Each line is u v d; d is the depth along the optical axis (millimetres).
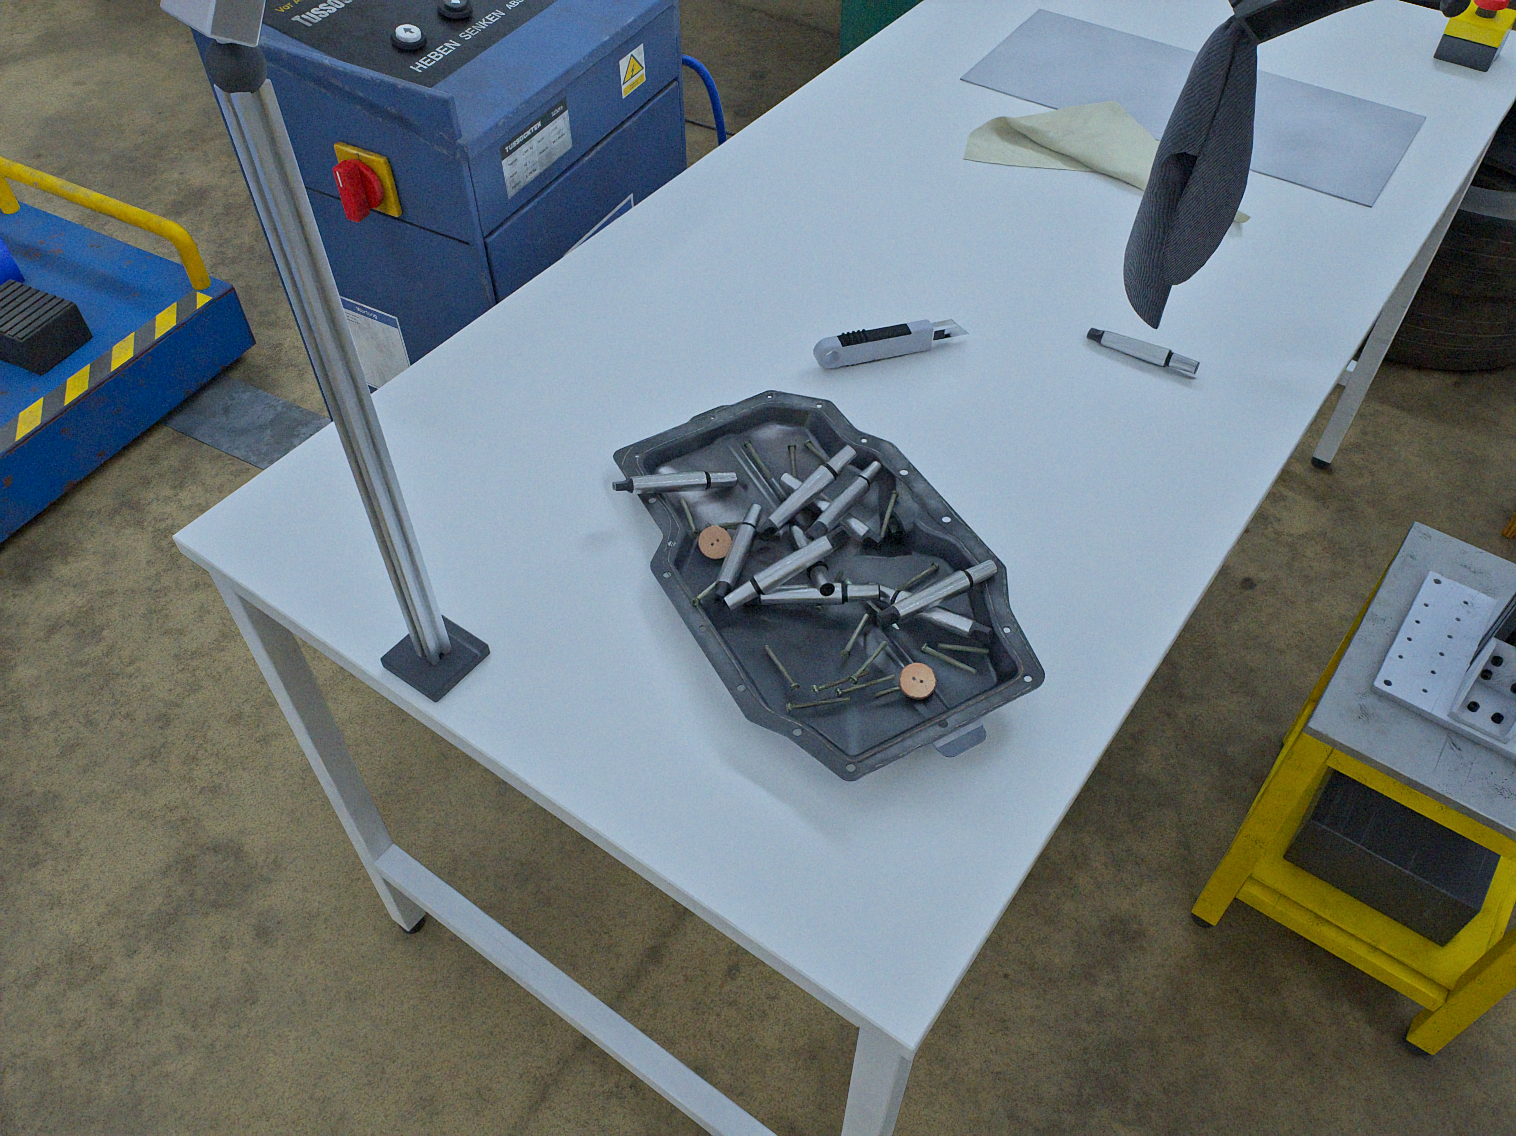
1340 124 1471
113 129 2956
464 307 1359
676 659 951
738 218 1345
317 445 1109
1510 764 1244
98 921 1632
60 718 1844
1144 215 799
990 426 1126
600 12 1356
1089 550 1026
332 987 1573
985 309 1240
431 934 1620
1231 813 1739
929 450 1105
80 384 2085
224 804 1748
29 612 1977
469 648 943
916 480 1037
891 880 830
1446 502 2140
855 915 813
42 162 2859
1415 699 1284
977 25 1643
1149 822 1729
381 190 1267
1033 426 1126
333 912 1640
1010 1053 1519
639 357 1190
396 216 1294
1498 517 2116
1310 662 1913
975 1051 1520
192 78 3119
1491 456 2215
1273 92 1522
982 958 1599
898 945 800
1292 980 1580
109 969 1589
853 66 1570
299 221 649
